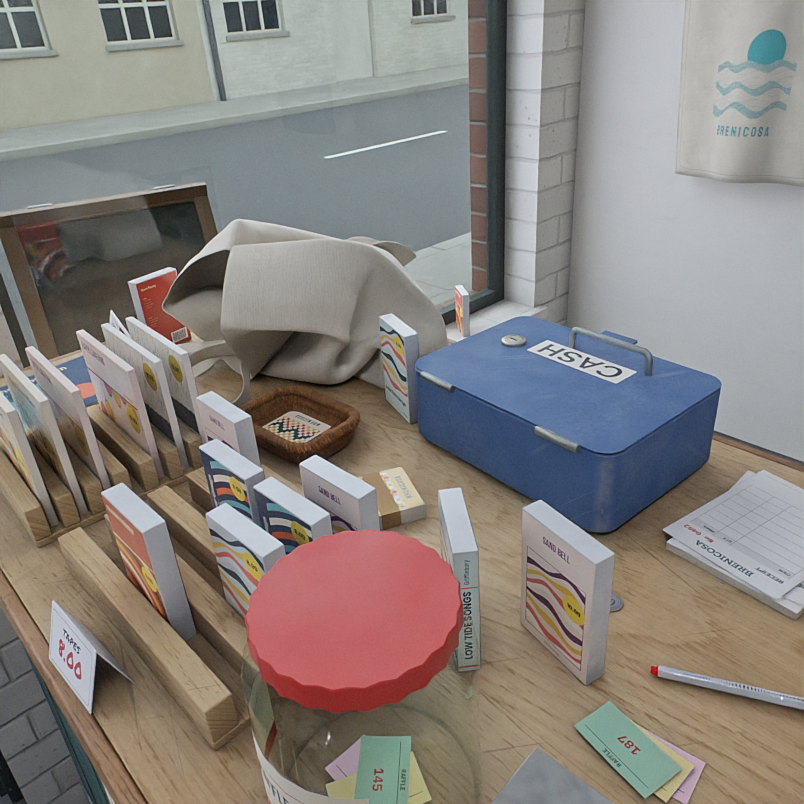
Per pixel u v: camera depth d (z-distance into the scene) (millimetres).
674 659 501
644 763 433
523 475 650
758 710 463
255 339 874
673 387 651
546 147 1687
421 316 916
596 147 1725
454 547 454
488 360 726
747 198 1511
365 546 390
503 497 673
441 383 688
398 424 804
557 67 1623
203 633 531
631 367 691
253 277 806
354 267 833
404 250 1014
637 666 497
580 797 324
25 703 1220
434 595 354
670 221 1655
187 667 475
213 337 962
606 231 1789
